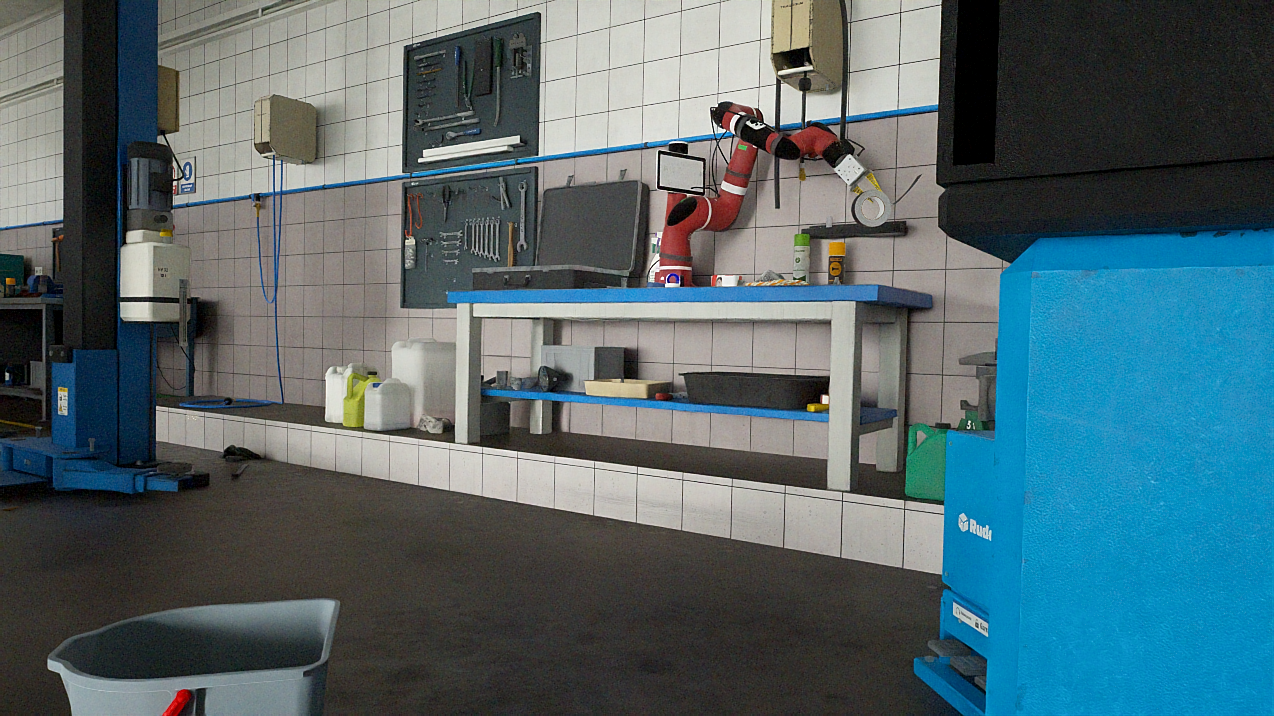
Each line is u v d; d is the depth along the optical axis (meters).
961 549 1.684
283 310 5.535
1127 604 0.174
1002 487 0.193
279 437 4.424
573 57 4.166
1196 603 0.168
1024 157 0.181
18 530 2.844
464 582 2.362
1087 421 0.178
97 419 3.709
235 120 5.820
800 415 2.931
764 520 2.870
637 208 3.838
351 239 5.138
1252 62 0.158
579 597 2.250
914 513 2.587
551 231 4.126
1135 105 0.169
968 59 0.187
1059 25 0.177
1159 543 0.171
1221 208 0.161
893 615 2.157
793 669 1.791
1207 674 0.167
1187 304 0.168
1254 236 0.167
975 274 3.126
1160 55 0.167
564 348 3.702
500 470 3.548
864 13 3.348
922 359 3.238
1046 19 0.178
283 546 2.709
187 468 3.383
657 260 3.577
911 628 2.062
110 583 2.285
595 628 2.015
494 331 4.485
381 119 4.971
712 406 3.125
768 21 3.579
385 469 3.957
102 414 3.725
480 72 4.467
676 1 3.832
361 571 2.448
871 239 3.343
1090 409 0.178
